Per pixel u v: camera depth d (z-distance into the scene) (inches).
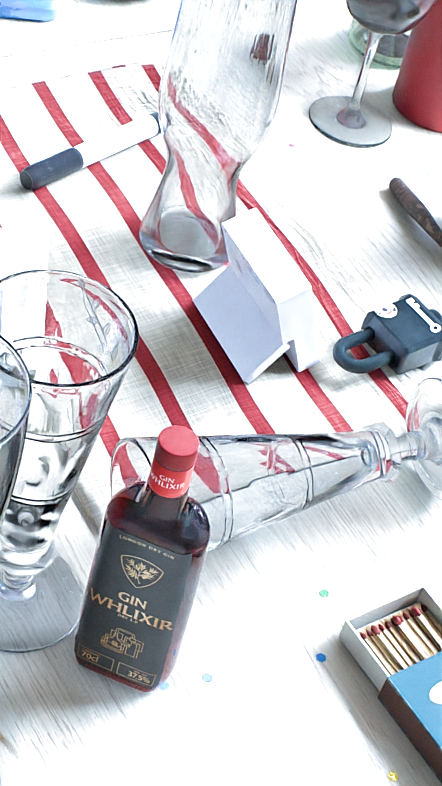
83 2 51.54
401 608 35.15
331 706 33.26
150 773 31.55
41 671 32.95
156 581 30.22
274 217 44.45
